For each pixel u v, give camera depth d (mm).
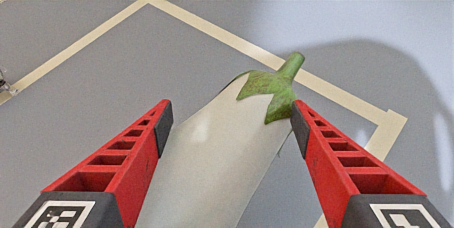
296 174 289
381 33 392
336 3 436
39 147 334
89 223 66
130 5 479
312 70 365
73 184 83
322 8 432
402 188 79
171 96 360
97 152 94
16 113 367
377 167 86
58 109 364
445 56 360
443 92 330
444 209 259
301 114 126
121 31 442
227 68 379
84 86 383
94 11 479
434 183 273
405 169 283
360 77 352
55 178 309
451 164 281
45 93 382
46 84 392
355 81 349
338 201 83
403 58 363
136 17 459
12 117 364
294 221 264
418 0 424
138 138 104
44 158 325
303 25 414
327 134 111
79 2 499
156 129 115
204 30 426
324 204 95
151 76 383
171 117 143
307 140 116
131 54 411
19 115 364
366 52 375
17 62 423
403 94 333
